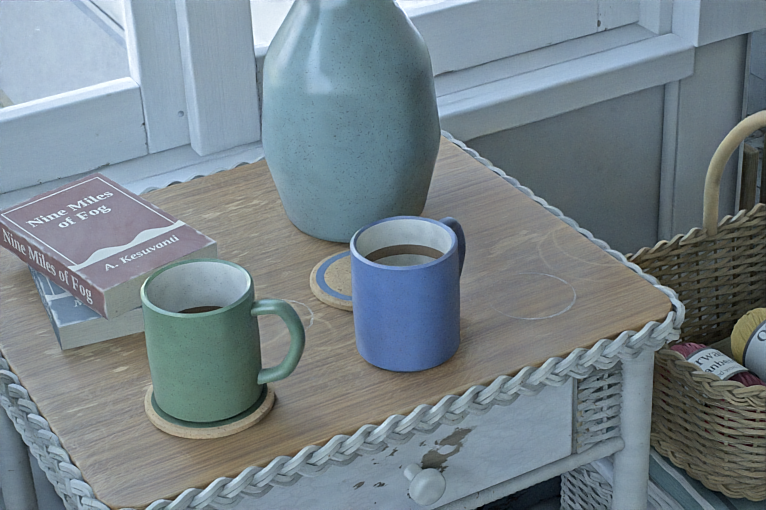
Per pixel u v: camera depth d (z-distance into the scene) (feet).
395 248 4.169
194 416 3.871
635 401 4.412
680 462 5.153
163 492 3.709
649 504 5.281
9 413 4.749
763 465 4.927
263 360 4.152
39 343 4.265
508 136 6.039
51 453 3.888
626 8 6.137
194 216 4.820
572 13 6.023
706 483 5.062
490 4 5.824
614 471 4.585
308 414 3.943
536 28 5.971
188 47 5.209
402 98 4.433
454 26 5.788
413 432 3.958
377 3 4.405
